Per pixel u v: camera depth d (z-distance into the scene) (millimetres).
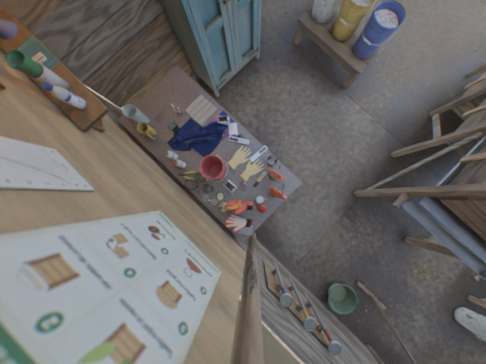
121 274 358
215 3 1256
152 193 783
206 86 2100
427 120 2069
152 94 1263
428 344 1885
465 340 1888
